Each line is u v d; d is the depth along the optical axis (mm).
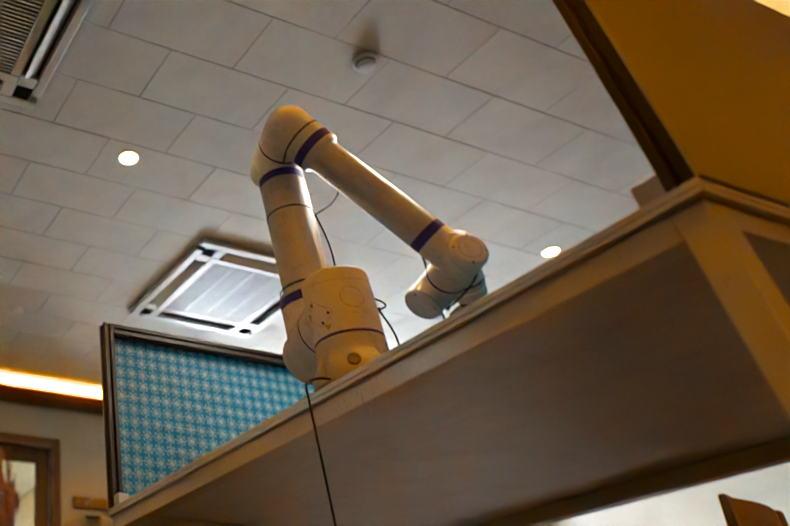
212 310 4954
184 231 4234
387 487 2185
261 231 4237
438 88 3311
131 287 4756
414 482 2143
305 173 3804
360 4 2930
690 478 2006
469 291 2031
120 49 3116
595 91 3330
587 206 4050
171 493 2139
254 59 3165
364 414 1693
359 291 1716
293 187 2122
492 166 3764
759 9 1579
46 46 3064
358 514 2447
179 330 5258
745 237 1017
